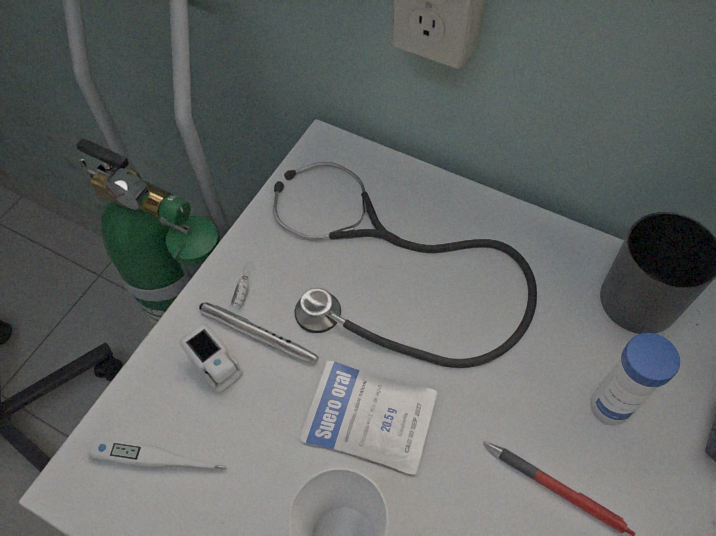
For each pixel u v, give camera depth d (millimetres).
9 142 1472
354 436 613
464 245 715
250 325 668
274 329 679
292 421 629
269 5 734
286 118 884
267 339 661
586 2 547
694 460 599
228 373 626
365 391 635
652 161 639
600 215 731
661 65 557
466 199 756
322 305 668
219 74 882
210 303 686
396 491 593
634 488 588
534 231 731
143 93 1017
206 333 641
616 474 595
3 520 1318
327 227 742
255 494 595
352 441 611
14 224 1690
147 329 1525
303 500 523
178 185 1209
